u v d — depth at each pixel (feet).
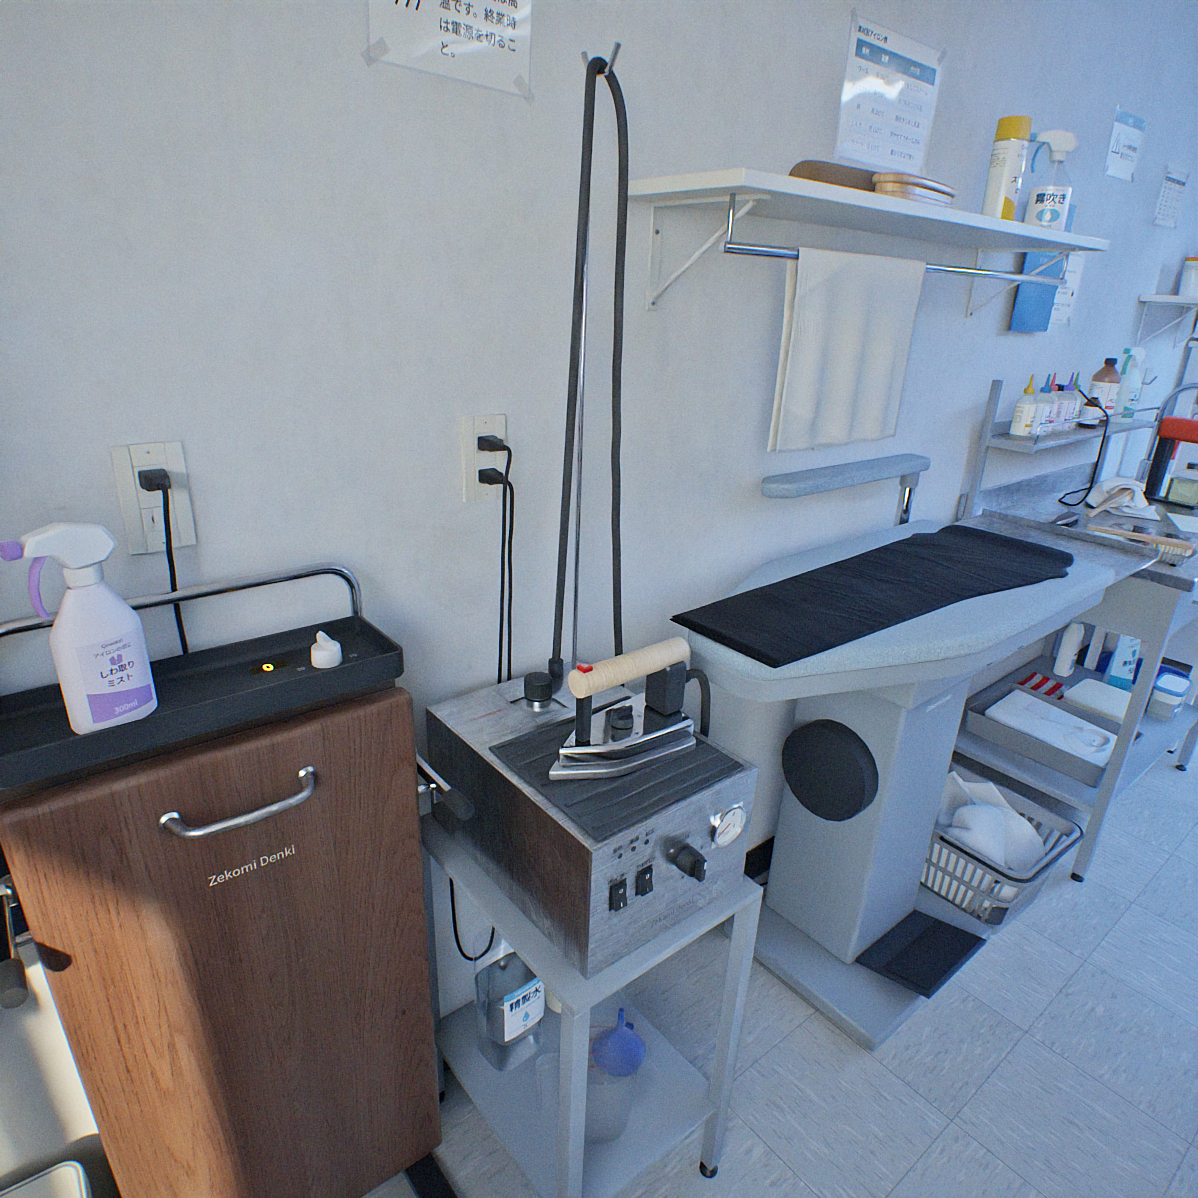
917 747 5.089
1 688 2.746
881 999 5.350
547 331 3.708
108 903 2.566
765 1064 5.048
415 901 3.436
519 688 3.928
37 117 2.320
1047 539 5.986
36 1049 3.231
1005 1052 5.167
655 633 4.892
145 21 2.406
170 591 2.845
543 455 3.923
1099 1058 5.132
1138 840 7.307
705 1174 4.366
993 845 6.149
